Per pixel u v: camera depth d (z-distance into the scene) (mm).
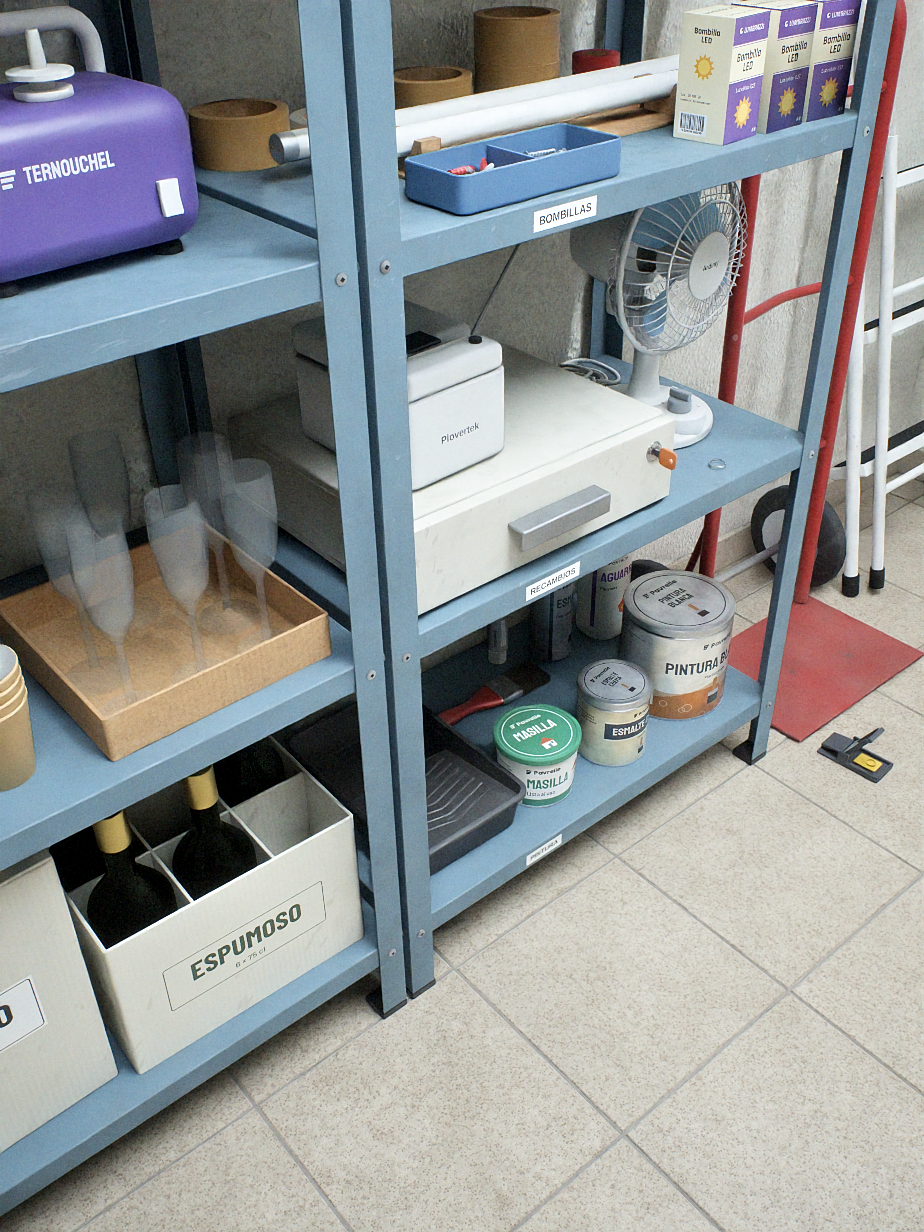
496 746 1553
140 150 876
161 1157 1320
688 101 1204
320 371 1230
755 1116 1347
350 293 954
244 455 1364
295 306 929
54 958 1125
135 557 1251
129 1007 1201
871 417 2431
